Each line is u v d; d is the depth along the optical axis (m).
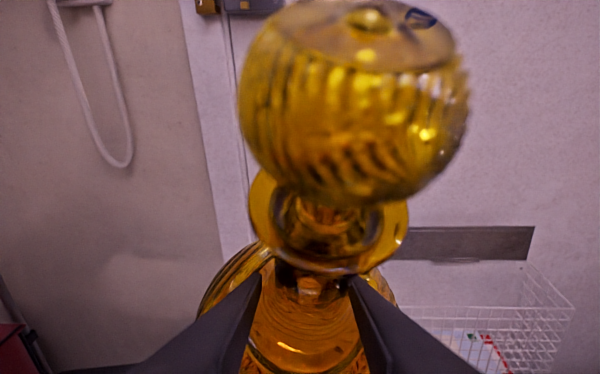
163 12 0.508
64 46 0.483
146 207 0.655
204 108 0.550
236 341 0.101
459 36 0.503
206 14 0.480
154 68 0.543
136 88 0.558
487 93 0.536
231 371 0.094
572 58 0.508
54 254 0.717
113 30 0.522
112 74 0.529
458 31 0.501
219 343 0.090
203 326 0.100
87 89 0.563
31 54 0.544
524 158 0.577
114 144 0.603
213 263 0.705
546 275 0.677
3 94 0.575
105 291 0.755
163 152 0.604
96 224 0.679
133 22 0.516
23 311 0.796
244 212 0.630
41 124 0.594
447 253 0.660
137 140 0.597
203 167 0.613
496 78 0.525
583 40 0.497
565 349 0.759
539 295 0.699
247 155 0.602
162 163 0.614
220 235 0.655
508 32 0.498
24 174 0.639
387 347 0.089
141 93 0.561
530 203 0.612
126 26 0.519
